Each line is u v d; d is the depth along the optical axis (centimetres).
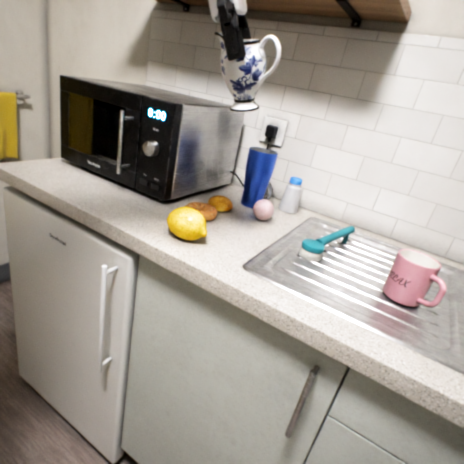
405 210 98.3
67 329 103.6
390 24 89.4
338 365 58.7
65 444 118.7
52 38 161.1
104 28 142.3
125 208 87.3
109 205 87.3
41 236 97.4
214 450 83.5
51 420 125.5
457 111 85.9
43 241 97.5
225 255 73.6
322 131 105.0
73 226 87.9
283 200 107.1
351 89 97.6
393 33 88.8
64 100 104.1
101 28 143.2
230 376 73.7
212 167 107.4
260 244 81.9
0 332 158.6
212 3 54.1
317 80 101.9
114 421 102.9
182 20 120.8
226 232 84.8
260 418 72.2
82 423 115.3
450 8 82.1
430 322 64.3
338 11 89.0
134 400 97.4
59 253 94.6
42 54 164.1
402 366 51.2
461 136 86.8
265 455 74.3
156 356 86.2
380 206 101.7
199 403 81.9
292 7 94.1
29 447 115.8
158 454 98.0
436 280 63.2
